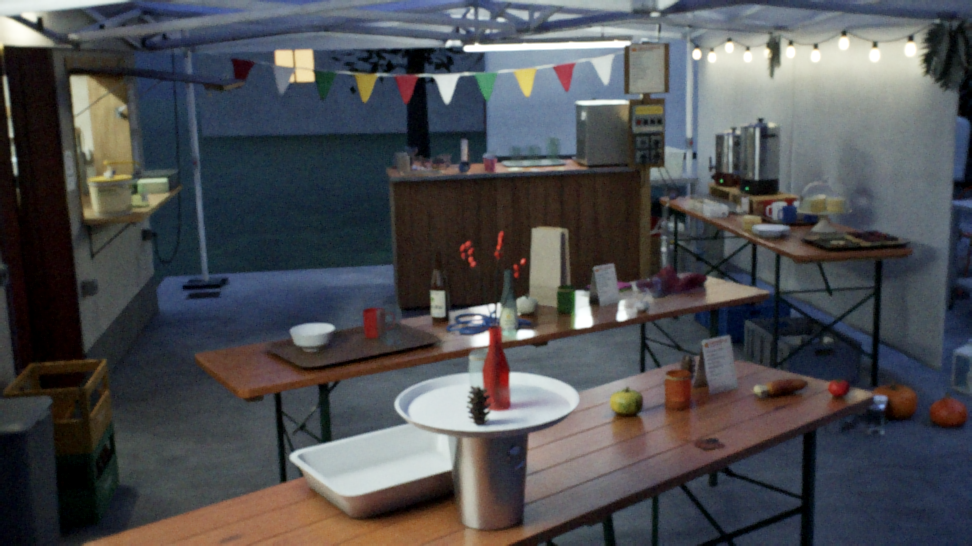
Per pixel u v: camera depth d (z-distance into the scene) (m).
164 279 8.827
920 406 5.184
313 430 5.095
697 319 6.906
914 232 5.538
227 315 7.491
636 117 7.252
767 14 7.230
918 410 5.128
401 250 7.385
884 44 5.729
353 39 8.382
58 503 4.071
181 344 6.744
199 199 8.385
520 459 2.179
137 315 6.931
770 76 6.890
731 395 3.002
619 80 11.061
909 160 5.546
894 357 6.013
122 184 5.679
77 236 5.540
